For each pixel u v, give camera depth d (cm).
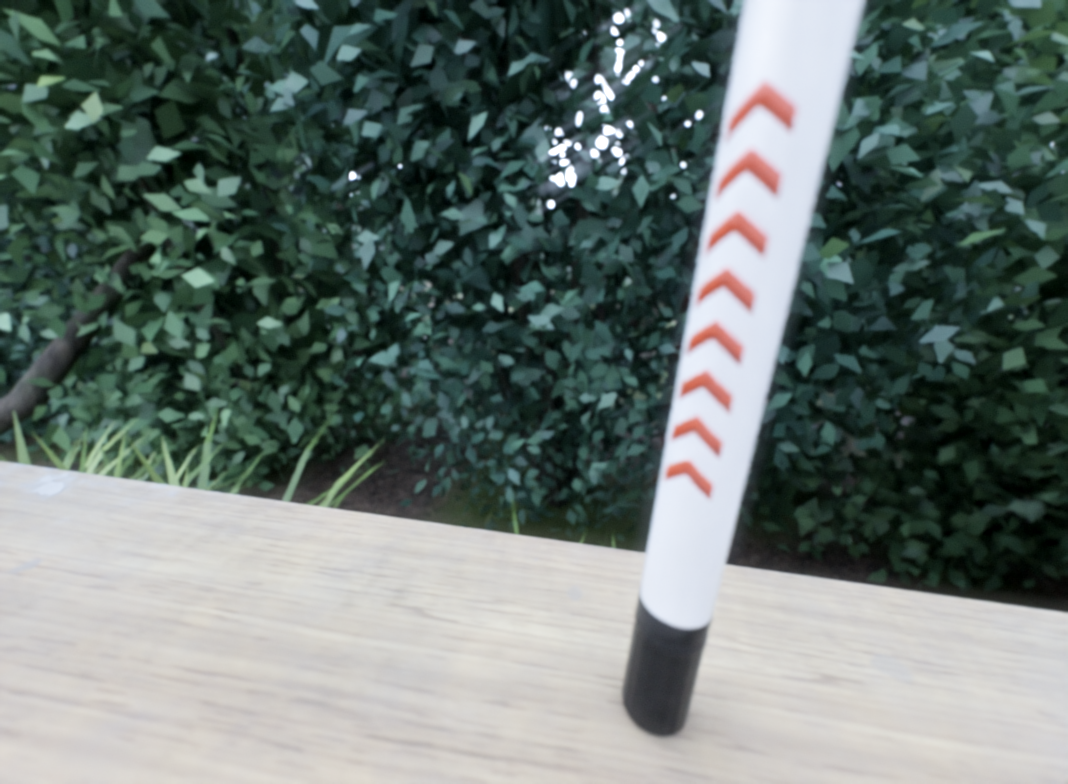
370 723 9.0
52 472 17.5
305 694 9.5
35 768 7.8
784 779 8.5
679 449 7.5
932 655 11.7
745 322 6.4
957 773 8.8
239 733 8.6
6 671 9.5
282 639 10.8
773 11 5.5
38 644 10.1
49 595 11.5
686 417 7.3
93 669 9.7
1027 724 10.0
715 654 11.2
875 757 9.0
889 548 164.0
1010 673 11.3
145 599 11.6
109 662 9.8
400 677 10.0
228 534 14.5
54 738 8.3
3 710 8.7
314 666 10.1
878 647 11.9
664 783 8.3
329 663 10.2
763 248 6.1
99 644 10.3
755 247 6.1
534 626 11.7
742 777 8.5
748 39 5.8
